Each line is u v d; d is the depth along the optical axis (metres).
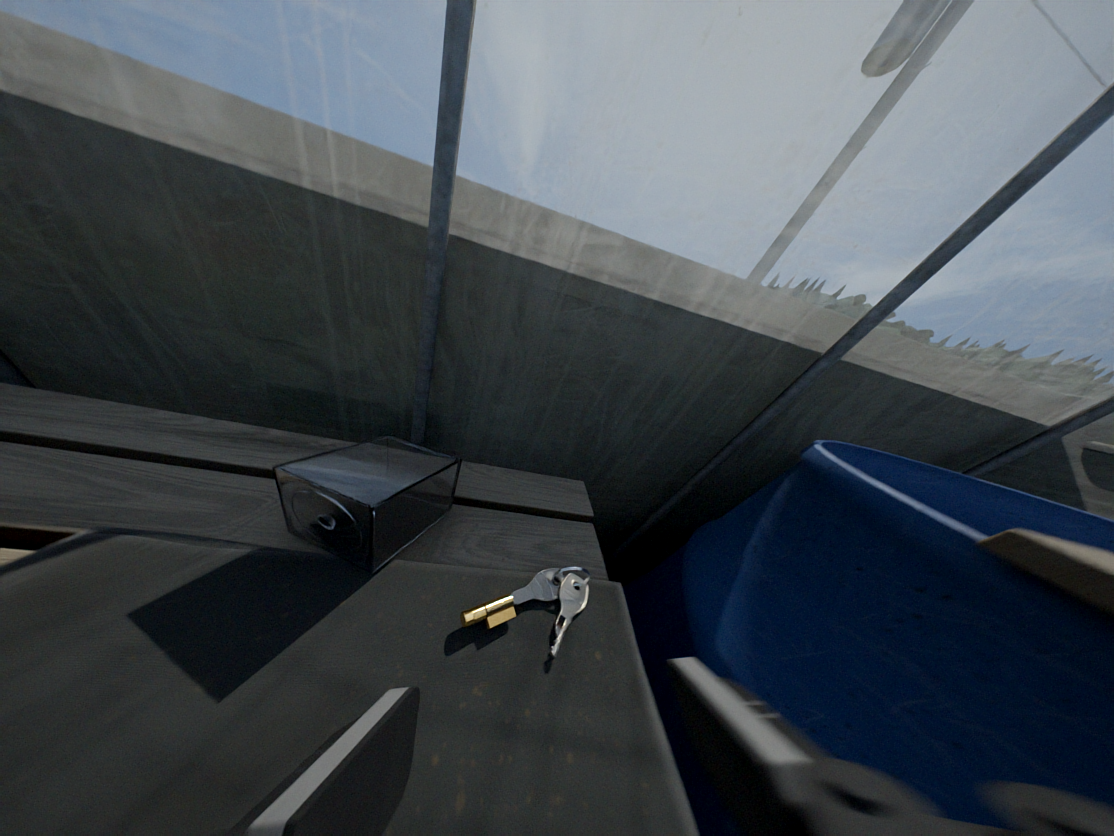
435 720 0.114
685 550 0.331
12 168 0.262
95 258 0.308
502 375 0.413
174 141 0.254
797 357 0.408
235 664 0.114
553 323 0.367
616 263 0.316
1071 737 0.088
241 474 0.228
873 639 0.136
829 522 0.185
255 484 0.207
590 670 0.145
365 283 0.331
